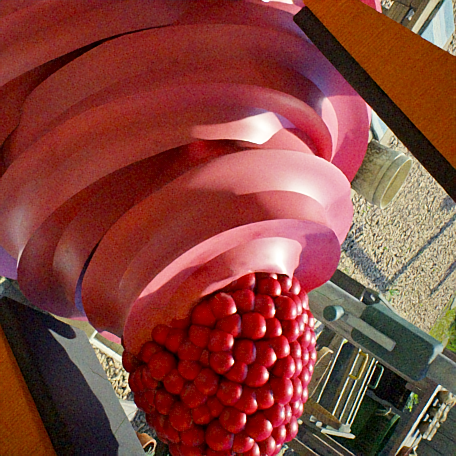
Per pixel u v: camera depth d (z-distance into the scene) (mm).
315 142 130
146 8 120
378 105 111
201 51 118
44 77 122
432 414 4152
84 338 138
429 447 7178
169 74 117
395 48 111
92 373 133
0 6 120
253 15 123
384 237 5961
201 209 116
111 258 118
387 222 5824
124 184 120
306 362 121
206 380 116
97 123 116
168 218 116
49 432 118
